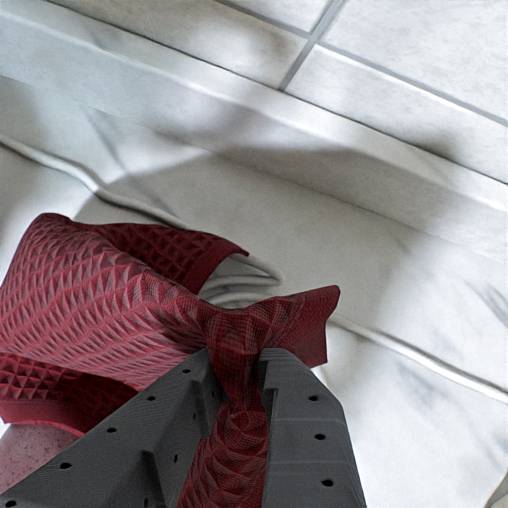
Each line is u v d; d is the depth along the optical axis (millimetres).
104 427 98
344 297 348
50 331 198
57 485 85
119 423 98
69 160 326
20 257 224
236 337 115
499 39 237
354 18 249
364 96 297
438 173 318
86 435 96
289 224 352
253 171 355
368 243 363
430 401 344
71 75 310
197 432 112
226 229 340
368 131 313
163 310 132
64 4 289
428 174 316
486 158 317
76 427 242
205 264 304
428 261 371
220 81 297
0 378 260
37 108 330
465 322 366
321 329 214
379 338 340
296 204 357
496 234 352
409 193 334
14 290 219
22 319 213
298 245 350
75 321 178
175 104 311
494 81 261
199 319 120
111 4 280
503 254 374
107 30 288
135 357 171
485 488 338
